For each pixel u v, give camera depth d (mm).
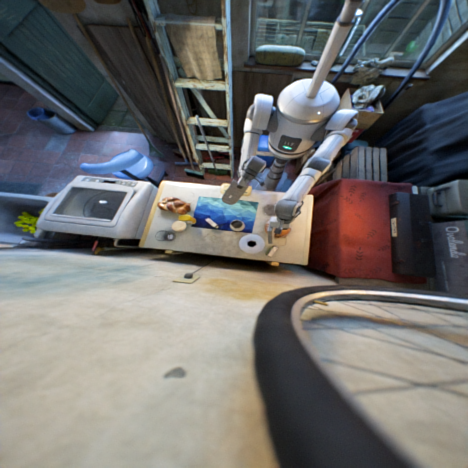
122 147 2132
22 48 1420
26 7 1375
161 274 638
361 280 827
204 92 1423
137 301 361
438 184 945
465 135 876
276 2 2256
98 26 1028
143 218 1029
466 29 934
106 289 413
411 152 1109
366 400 173
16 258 643
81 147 2134
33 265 566
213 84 1062
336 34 465
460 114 916
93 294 373
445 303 342
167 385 165
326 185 1087
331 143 677
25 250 840
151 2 770
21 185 1994
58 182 2006
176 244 916
